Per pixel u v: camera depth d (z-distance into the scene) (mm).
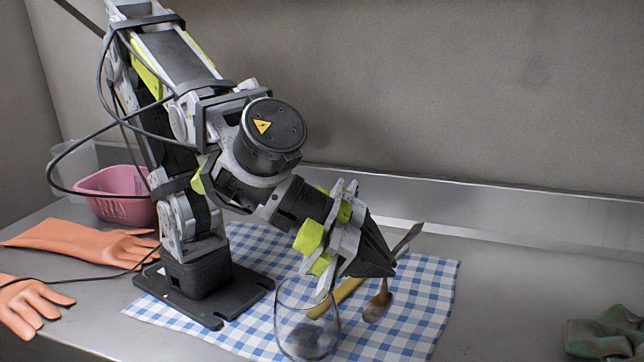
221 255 740
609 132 732
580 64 711
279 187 503
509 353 605
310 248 470
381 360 607
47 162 1210
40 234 968
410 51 804
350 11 817
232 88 548
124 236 899
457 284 740
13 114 1115
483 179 841
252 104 445
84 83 1134
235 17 908
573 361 584
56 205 1096
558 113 750
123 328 695
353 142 914
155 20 612
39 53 1156
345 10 820
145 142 665
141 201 934
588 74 712
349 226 520
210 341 658
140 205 938
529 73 744
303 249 472
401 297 719
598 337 587
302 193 510
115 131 1156
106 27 1041
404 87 832
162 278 785
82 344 669
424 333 646
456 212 862
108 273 829
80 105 1169
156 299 751
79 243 895
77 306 749
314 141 947
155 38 599
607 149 742
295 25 866
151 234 945
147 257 816
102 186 1049
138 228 971
